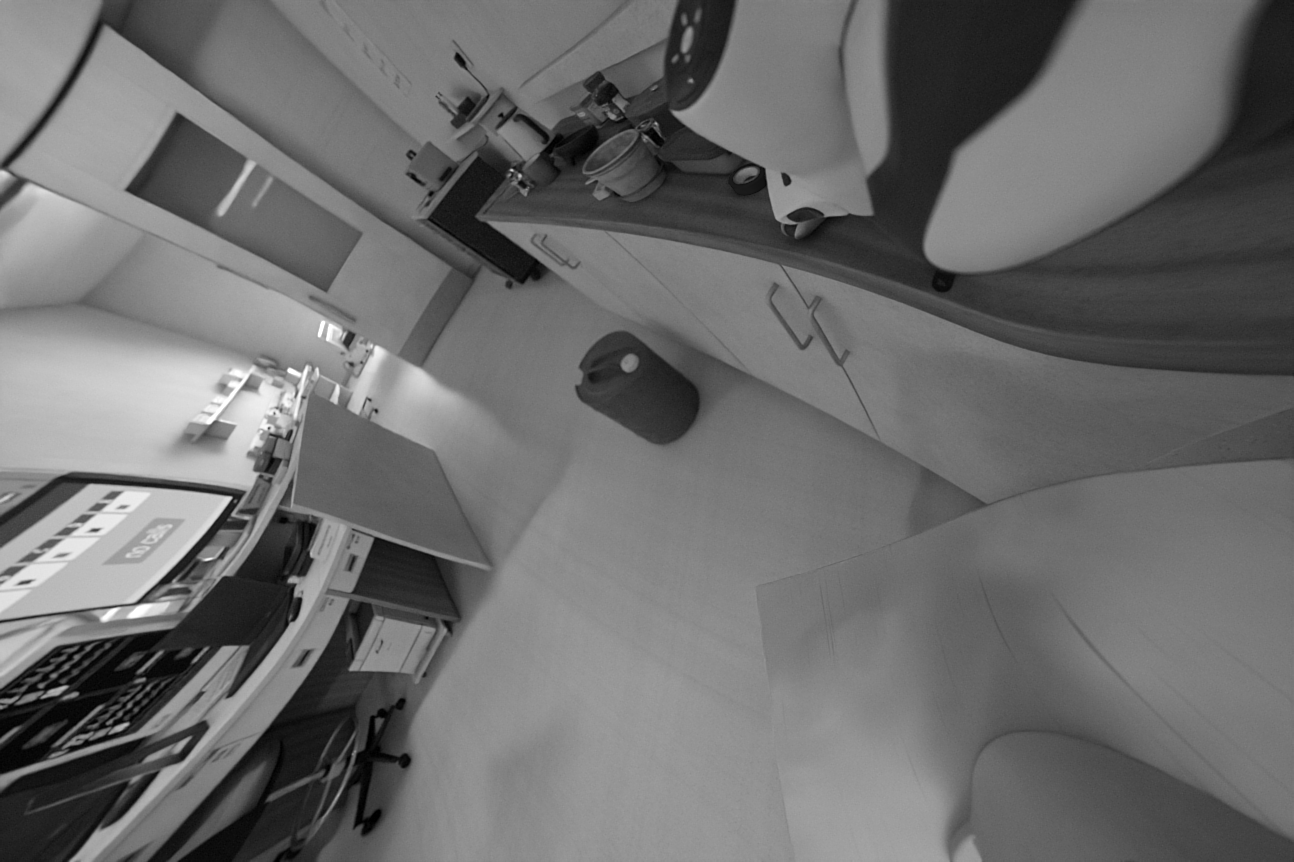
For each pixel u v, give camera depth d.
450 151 2.791
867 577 0.349
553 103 1.482
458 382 3.139
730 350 1.358
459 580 2.258
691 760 1.181
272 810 2.079
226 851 1.614
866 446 1.286
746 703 1.178
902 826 0.261
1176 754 0.225
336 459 1.866
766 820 0.989
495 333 3.055
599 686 1.501
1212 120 0.104
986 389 0.496
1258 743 0.220
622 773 1.286
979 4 0.075
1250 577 0.232
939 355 0.524
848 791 0.281
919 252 0.155
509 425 2.472
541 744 1.530
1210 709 0.225
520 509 2.142
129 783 1.754
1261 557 0.234
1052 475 0.560
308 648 1.631
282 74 2.518
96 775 1.553
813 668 0.342
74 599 1.688
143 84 2.294
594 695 1.496
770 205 0.605
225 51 2.427
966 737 0.257
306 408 2.038
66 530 1.592
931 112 0.092
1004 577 0.276
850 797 0.279
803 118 0.179
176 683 1.816
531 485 2.156
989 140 0.099
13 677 1.613
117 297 4.721
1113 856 0.183
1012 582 0.272
